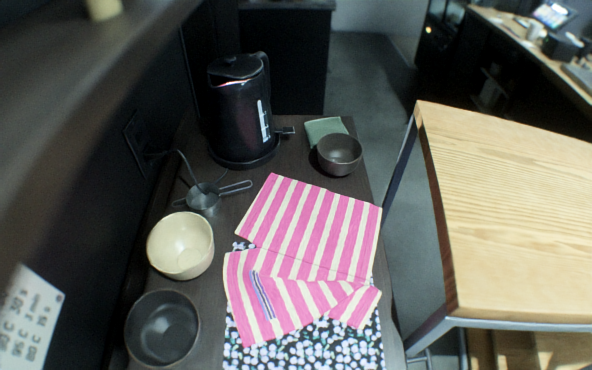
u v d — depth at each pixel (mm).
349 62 2907
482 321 317
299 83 1835
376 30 3541
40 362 226
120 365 376
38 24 178
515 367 830
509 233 374
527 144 551
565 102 1088
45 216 80
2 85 107
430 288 1347
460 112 623
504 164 492
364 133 2125
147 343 399
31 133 80
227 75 546
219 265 520
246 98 570
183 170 676
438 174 460
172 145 660
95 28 149
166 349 408
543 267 330
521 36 1412
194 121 803
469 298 304
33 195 75
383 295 487
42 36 153
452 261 344
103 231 393
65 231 307
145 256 502
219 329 443
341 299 460
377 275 512
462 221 389
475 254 348
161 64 588
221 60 580
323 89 1895
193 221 519
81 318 321
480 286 315
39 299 242
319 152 629
